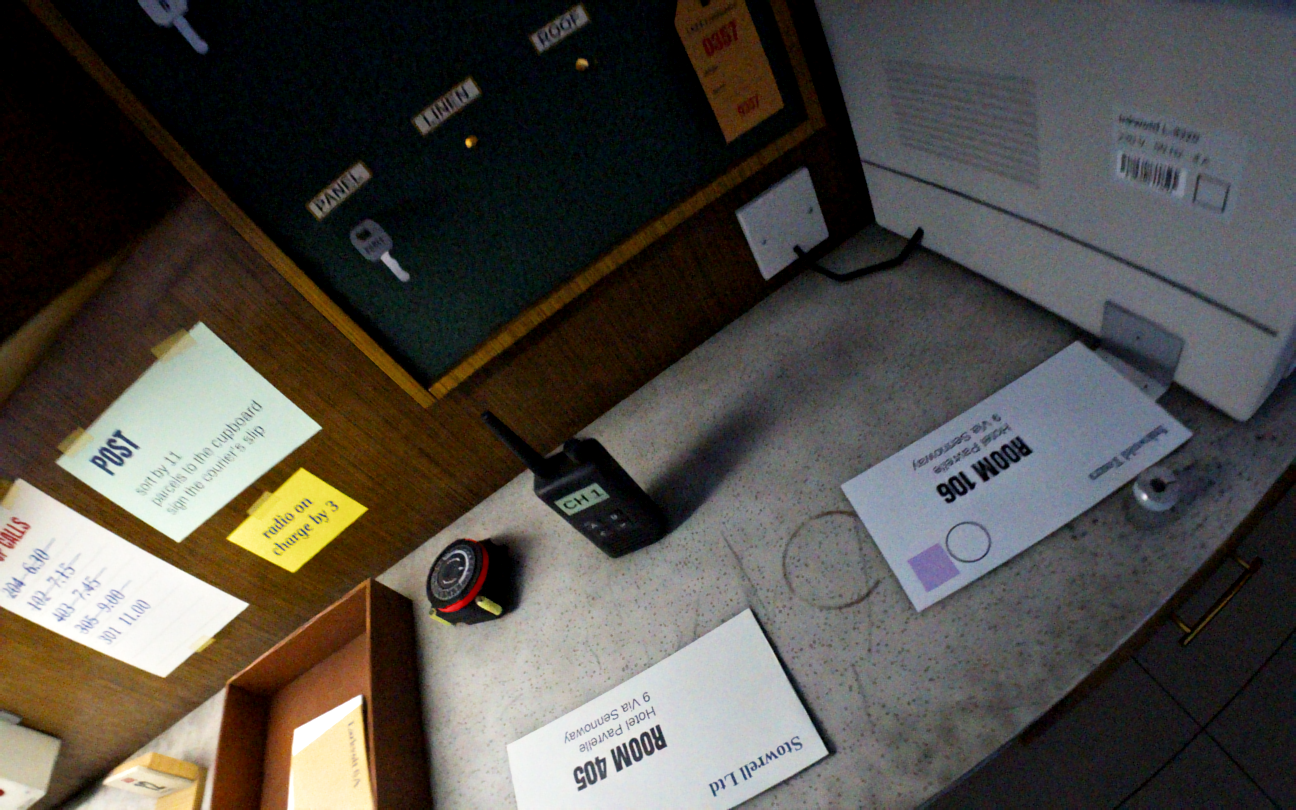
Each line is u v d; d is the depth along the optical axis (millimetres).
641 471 504
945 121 365
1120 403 317
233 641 560
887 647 310
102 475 401
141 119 274
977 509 330
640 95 402
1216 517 250
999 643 279
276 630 576
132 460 407
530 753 366
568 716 374
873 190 517
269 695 533
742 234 523
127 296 343
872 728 284
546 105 382
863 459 402
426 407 470
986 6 267
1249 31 152
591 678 391
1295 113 154
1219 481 260
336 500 514
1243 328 233
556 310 467
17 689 470
